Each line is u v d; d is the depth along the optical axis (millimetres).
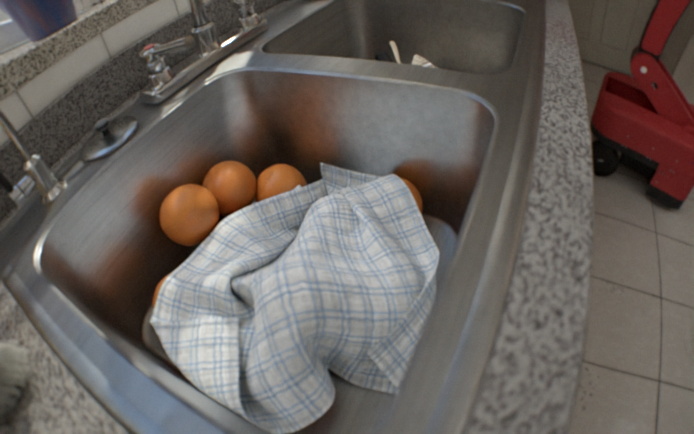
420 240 427
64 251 319
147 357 305
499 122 316
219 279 355
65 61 363
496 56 668
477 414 165
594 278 1177
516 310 199
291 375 294
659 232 1256
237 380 307
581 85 361
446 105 377
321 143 501
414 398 173
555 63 400
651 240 1238
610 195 1426
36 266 265
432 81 376
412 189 446
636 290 1111
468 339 189
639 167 1409
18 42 363
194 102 442
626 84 1379
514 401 166
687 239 1205
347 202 438
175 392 188
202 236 426
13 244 289
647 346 965
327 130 479
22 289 245
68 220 320
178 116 426
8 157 319
